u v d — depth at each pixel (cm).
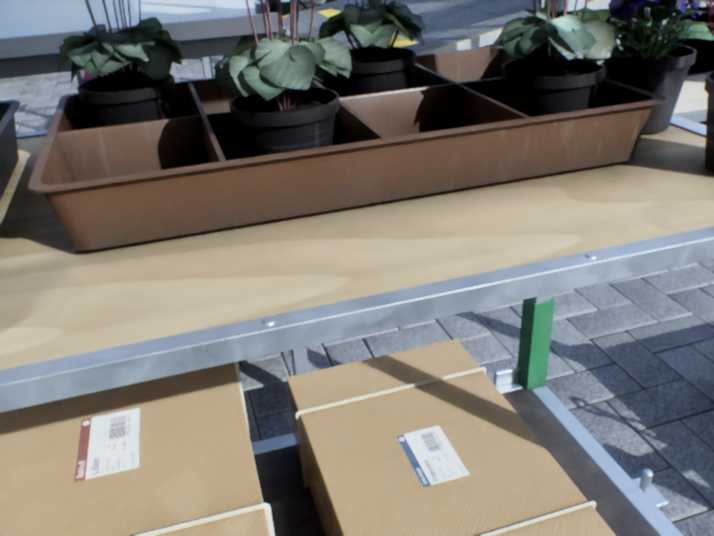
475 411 96.4
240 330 39.7
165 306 43.1
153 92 62.6
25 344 39.9
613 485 102.3
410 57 69.0
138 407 77.6
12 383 36.2
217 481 66.8
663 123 68.7
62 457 70.9
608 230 49.8
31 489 67.1
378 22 66.0
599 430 142.0
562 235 49.4
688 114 272.9
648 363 161.5
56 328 41.3
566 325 177.4
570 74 61.7
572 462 106.9
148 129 60.4
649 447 137.0
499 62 83.0
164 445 71.8
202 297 43.9
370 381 103.8
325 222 53.6
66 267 48.7
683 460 133.2
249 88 50.5
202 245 50.9
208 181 49.4
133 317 42.1
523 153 56.8
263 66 51.0
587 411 147.5
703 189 55.8
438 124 68.8
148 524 62.4
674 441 137.9
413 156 53.6
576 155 58.8
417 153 53.6
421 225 52.2
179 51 63.3
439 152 54.2
